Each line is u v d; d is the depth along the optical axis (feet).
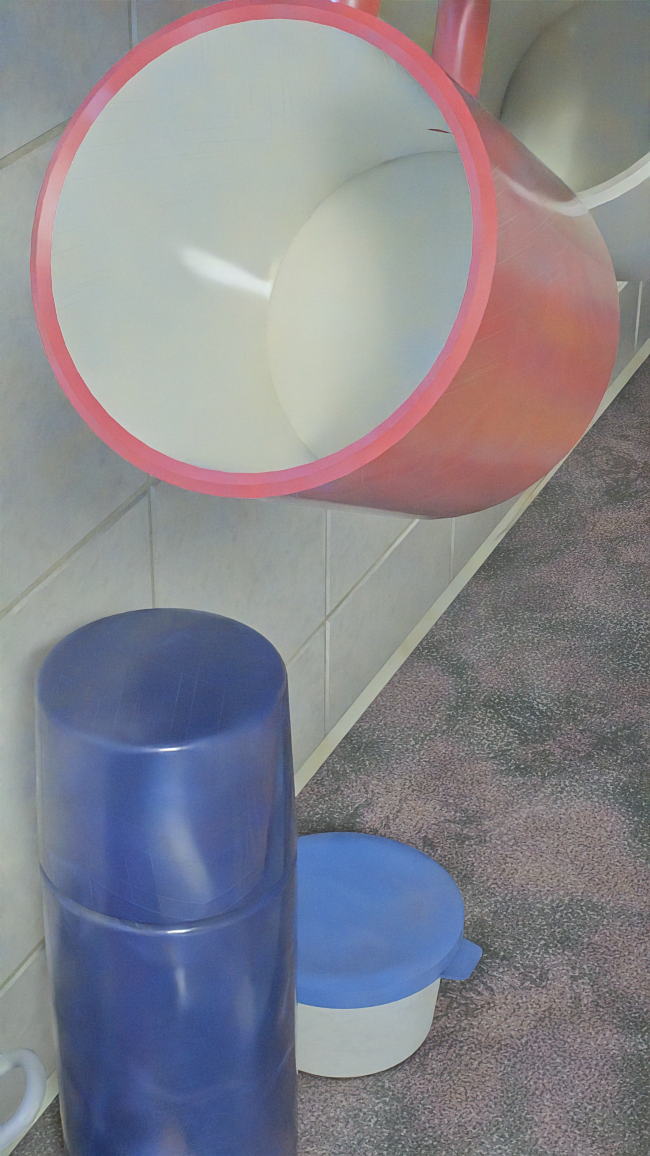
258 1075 2.207
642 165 1.426
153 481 2.576
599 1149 2.612
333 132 1.342
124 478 2.497
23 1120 1.782
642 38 1.732
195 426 1.267
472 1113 2.662
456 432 1.158
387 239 1.417
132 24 2.272
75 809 2.016
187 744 1.958
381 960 2.636
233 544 2.825
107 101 1.166
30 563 2.341
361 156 1.397
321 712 3.273
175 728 1.972
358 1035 2.656
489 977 2.874
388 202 1.417
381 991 2.589
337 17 1.116
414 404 1.092
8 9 2.045
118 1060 2.158
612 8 1.742
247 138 1.297
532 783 3.239
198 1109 2.186
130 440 1.152
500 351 1.134
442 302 1.401
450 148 1.391
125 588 2.567
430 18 1.593
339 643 3.274
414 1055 2.748
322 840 2.823
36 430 2.285
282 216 1.409
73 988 2.145
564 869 3.067
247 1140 2.243
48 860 2.092
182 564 2.697
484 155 1.087
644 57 1.731
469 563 3.756
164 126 1.225
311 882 2.762
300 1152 2.605
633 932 2.953
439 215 1.404
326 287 1.431
